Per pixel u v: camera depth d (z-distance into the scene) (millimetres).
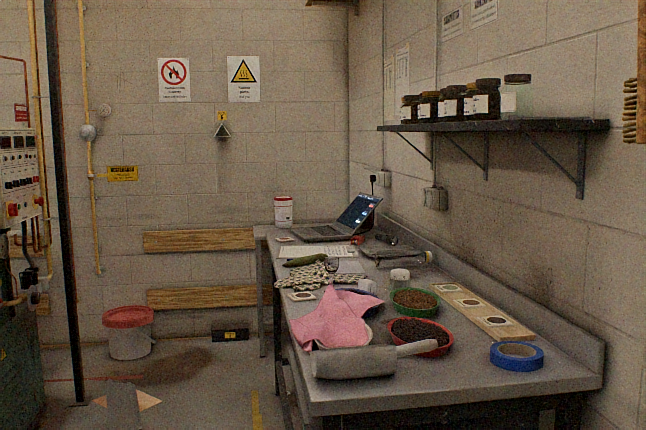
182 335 3831
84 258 3661
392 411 1096
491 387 1088
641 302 1020
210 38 3573
